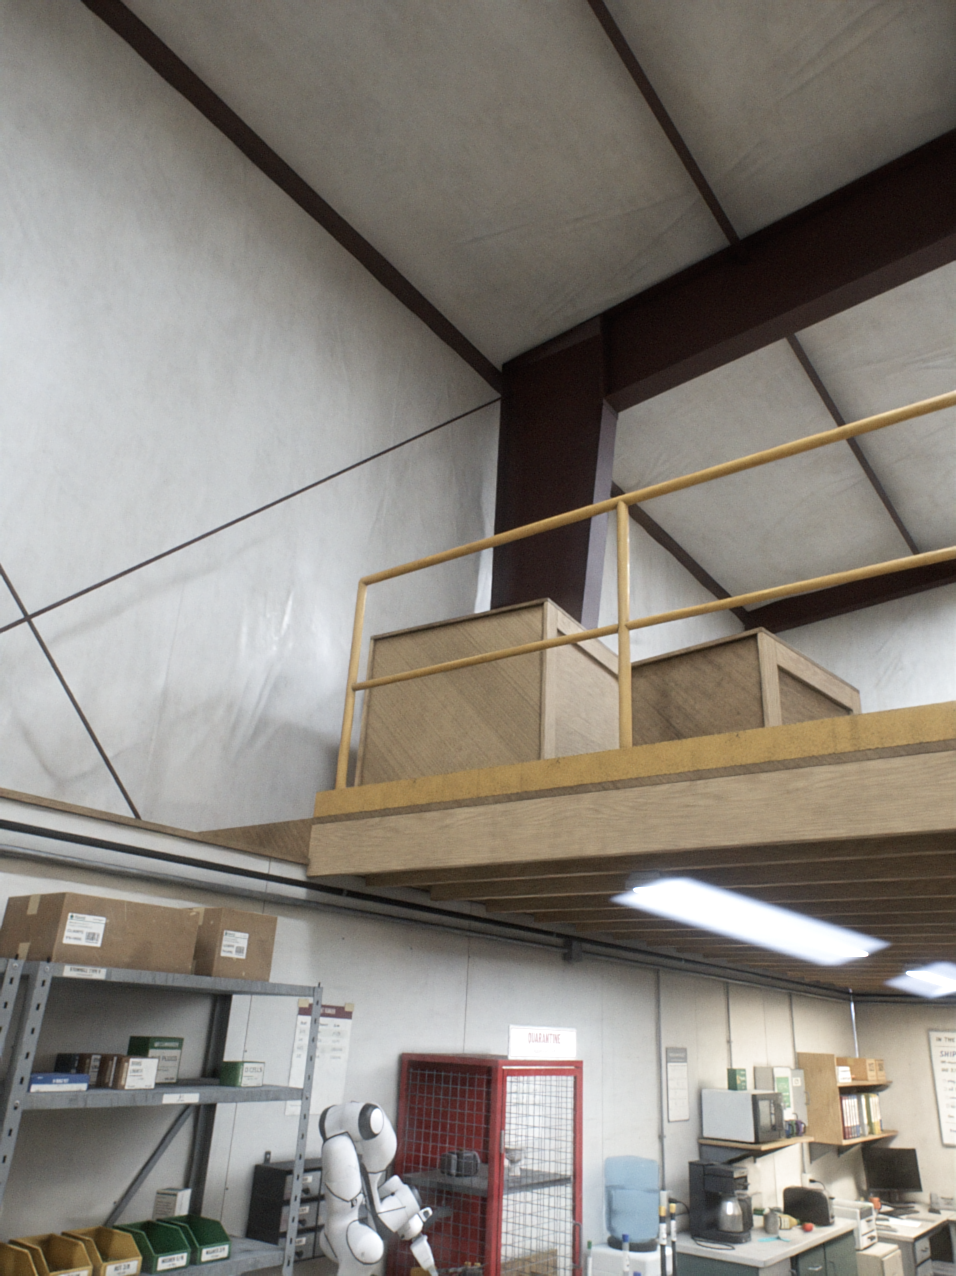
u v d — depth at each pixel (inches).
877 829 90.94
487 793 120.92
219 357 186.76
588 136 207.35
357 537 211.25
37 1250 82.10
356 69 192.99
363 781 167.72
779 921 145.40
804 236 225.94
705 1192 198.60
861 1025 331.73
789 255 226.63
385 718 170.41
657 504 340.94
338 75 194.31
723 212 219.81
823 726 97.71
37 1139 97.80
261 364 196.32
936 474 327.20
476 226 229.10
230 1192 115.18
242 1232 115.44
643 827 105.96
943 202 206.10
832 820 93.79
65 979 91.68
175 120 189.60
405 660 173.00
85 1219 100.20
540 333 262.84
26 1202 95.70
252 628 179.48
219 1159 114.81
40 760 139.75
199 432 178.52
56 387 154.76
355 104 200.16
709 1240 194.18
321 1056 131.05
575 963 190.09
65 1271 81.23
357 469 215.78
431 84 195.68
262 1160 119.87
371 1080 138.03
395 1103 141.10
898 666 379.77
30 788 137.65
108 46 178.72
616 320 254.43
